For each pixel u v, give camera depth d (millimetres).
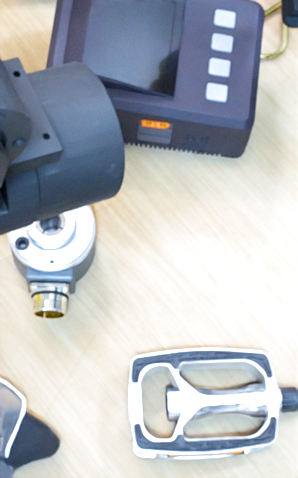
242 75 744
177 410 708
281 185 787
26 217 454
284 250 771
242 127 736
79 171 453
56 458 716
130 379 712
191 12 754
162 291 757
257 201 782
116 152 459
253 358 720
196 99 734
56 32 737
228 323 752
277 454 724
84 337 744
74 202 465
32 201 448
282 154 795
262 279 763
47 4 826
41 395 729
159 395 733
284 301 759
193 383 737
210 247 769
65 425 724
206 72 741
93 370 737
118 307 752
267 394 713
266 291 760
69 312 749
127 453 720
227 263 766
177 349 744
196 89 736
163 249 767
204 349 721
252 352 721
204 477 717
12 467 699
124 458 718
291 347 748
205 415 713
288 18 655
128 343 744
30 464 714
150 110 730
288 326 753
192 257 766
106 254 764
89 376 735
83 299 752
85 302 752
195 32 750
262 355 721
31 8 824
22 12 823
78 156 451
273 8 829
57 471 714
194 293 758
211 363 722
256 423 730
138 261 763
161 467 718
